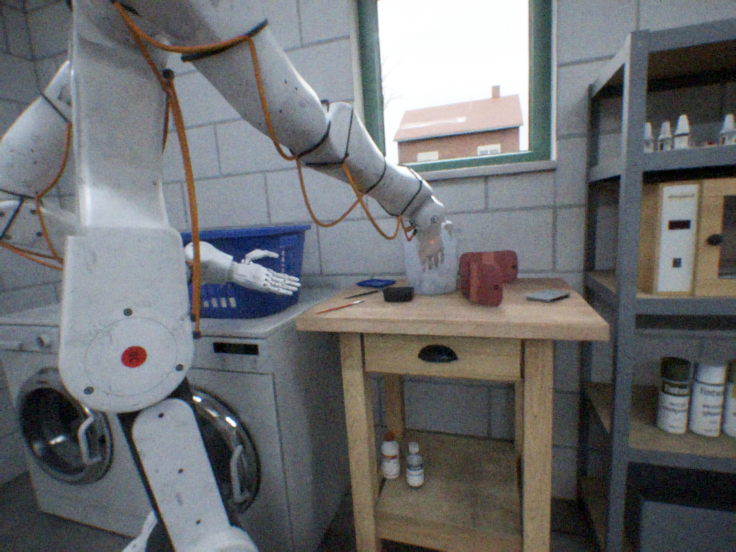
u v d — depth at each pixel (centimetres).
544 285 120.1
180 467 57.8
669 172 115.8
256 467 108.8
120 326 48.3
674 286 89.9
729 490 120.9
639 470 128.4
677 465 94.3
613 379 97.1
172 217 178.3
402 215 83.3
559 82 121.1
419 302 108.5
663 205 87.8
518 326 84.5
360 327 96.6
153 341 51.0
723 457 90.9
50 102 64.0
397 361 101.2
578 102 120.5
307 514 122.2
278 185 158.3
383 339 101.3
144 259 49.5
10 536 143.6
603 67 116.8
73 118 53.1
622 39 114.1
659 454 95.2
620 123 118.1
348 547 130.3
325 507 135.2
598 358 132.2
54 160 67.7
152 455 55.1
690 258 88.0
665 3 109.4
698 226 86.0
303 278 162.6
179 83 164.3
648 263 94.0
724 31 77.1
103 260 46.6
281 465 107.7
